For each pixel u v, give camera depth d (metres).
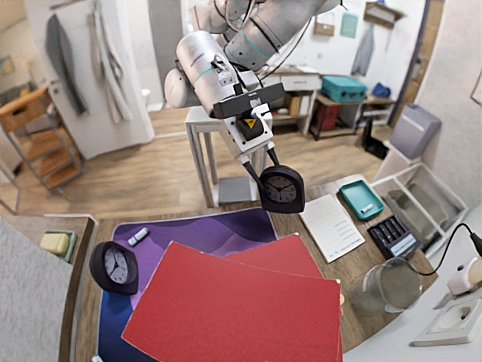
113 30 1.169
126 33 1.318
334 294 0.116
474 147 0.452
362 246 0.302
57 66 0.988
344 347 0.152
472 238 0.129
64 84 1.109
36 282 0.114
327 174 1.626
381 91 2.202
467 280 0.085
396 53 2.043
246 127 0.298
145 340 0.077
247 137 0.304
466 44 0.402
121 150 1.838
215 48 0.336
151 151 1.848
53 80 1.067
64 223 0.275
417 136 0.665
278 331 0.094
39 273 0.127
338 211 0.373
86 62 1.182
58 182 1.248
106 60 1.183
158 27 2.200
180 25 2.281
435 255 0.370
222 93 0.308
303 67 1.778
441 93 0.591
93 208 1.166
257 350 0.081
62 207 1.096
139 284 0.230
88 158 1.652
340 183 0.454
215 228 0.347
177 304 0.108
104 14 1.048
